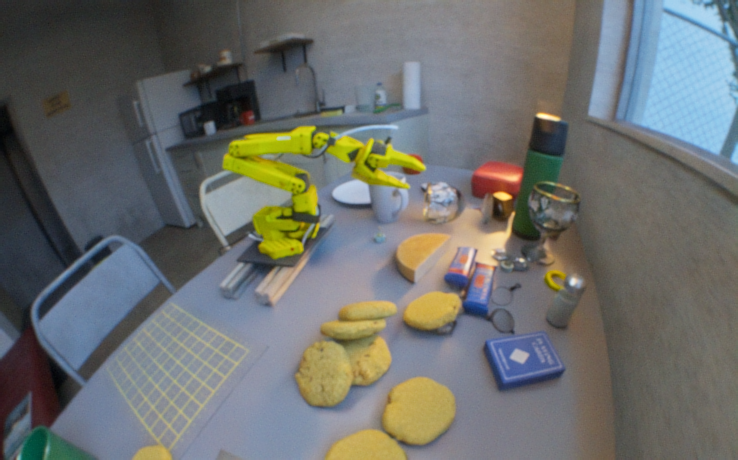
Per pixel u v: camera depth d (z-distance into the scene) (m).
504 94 1.206
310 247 0.501
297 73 1.290
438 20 1.029
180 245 2.099
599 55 0.506
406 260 0.445
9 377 0.458
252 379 0.313
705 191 0.174
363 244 0.540
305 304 0.414
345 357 0.296
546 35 0.884
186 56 1.571
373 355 0.318
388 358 0.323
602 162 0.528
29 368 0.524
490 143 1.437
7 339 0.591
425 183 0.809
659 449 0.179
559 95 1.078
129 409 0.255
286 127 1.218
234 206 0.893
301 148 0.352
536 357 0.309
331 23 1.192
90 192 1.561
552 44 0.905
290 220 0.432
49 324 0.361
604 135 0.513
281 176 0.366
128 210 2.045
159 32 1.389
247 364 0.326
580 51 0.707
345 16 1.139
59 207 1.286
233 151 0.325
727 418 0.108
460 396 0.297
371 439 0.243
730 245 0.138
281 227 0.443
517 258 0.487
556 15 0.784
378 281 0.452
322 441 0.259
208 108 1.571
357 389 0.307
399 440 0.261
